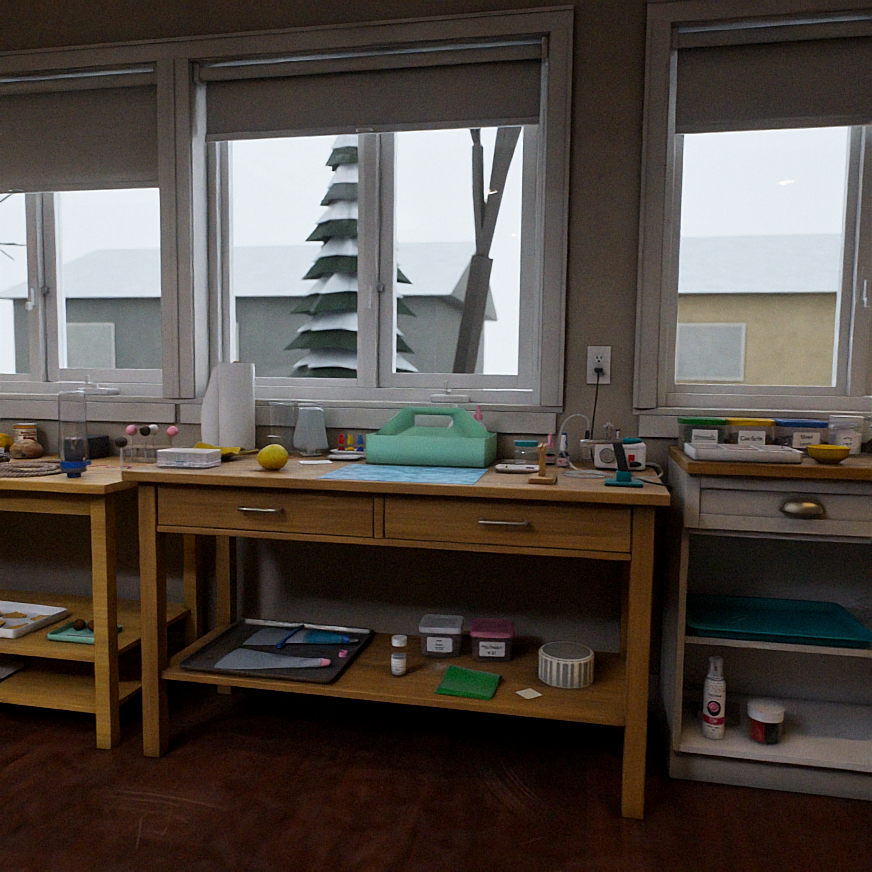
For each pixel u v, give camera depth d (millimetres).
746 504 1855
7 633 2247
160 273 2563
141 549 2030
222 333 2690
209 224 2635
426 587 2473
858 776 1912
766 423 2056
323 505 1923
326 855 1665
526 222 2447
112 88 2616
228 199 2646
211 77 2501
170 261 2549
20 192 2704
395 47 2365
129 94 2604
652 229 2231
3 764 2028
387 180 2527
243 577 2603
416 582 2479
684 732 2014
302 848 1688
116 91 2614
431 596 2472
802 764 1889
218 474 1940
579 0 2233
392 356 2573
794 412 2200
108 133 2627
